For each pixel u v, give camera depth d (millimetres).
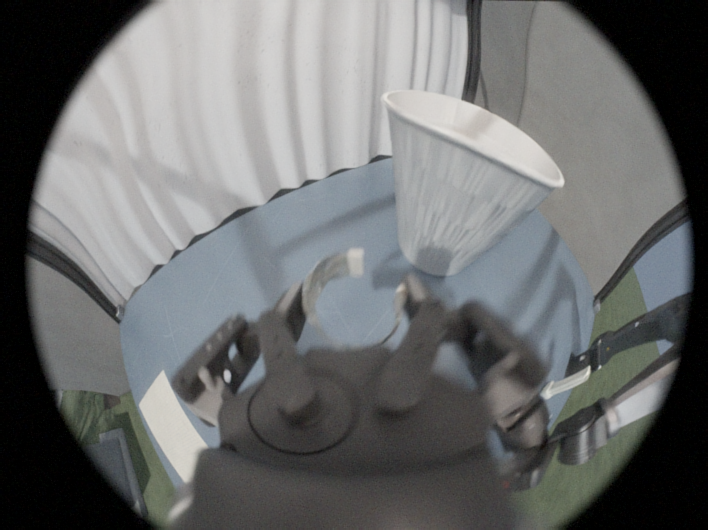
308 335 326
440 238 281
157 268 465
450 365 300
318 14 128
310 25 163
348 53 286
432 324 71
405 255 407
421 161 200
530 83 602
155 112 116
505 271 401
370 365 63
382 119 524
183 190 327
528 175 128
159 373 233
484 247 276
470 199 195
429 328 69
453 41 288
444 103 287
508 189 159
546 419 92
